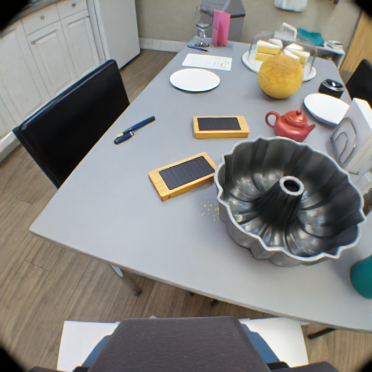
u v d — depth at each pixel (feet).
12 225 3.900
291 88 2.094
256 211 1.346
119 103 2.448
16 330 2.799
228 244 1.286
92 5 5.771
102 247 1.247
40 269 3.429
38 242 3.725
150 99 2.253
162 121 2.017
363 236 1.334
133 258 1.215
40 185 4.528
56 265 3.492
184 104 2.210
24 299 3.105
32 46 4.558
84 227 1.322
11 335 2.736
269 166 1.576
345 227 1.167
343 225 1.182
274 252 1.007
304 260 0.903
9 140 4.751
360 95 2.726
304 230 1.337
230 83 2.535
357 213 1.093
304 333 2.979
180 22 8.360
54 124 1.715
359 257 1.244
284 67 2.000
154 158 1.712
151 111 2.114
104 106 2.231
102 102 2.190
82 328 1.330
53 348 2.726
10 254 3.543
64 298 3.178
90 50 6.563
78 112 1.927
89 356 0.249
